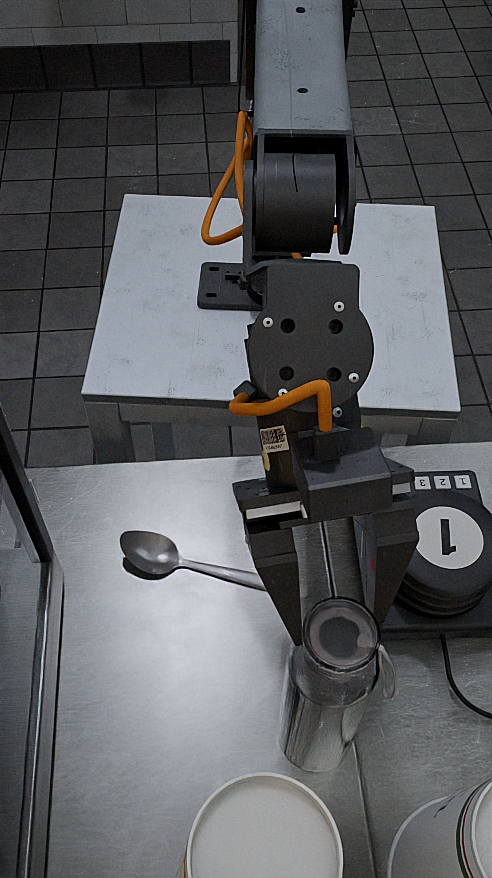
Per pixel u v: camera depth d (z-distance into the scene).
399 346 0.963
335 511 0.390
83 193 2.421
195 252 1.058
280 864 0.304
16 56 2.639
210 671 0.710
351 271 0.380
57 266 2.236
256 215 0.451
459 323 2.117
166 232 1.081
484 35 2.962
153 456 1.865
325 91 0.502
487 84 2.776
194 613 0.742
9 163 2.505
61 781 0.657
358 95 2.734
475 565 0.675
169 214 1.103
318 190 0.447
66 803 0.647
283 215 0.451
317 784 0.656
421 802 0.649
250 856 0.306
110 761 0.666
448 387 0.926
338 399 0.386
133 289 1.017
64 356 2.042
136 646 0.723
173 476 0.830
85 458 1.860
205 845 0.308
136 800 0.649
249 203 0.452
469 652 0.722
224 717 0.687
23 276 2.211
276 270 0.381
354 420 0.469
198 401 0.919
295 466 0.409
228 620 0.738
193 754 0.669
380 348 0.961
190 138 2.588
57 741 0.675
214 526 0.796
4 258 2.253
